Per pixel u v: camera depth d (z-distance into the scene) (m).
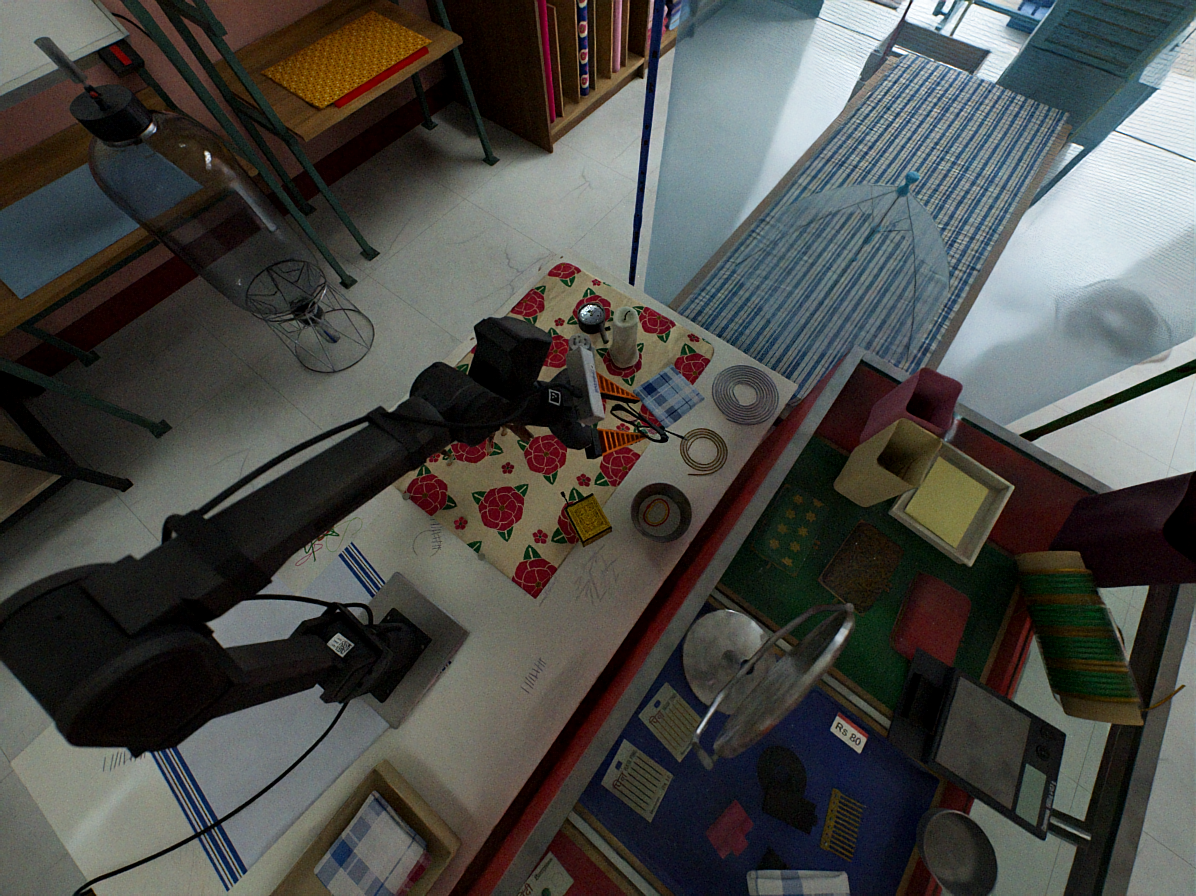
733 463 0.728
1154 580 0.448
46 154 1.292
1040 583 0.474
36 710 1.230
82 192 1.276
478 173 2.075
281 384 1.634
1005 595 0.718
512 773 0.564
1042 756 0.434
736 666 0.424
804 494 0.770
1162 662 0.482
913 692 0.457
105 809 0.547
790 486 0.781
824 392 0.609
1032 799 0.421
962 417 0.598
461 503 0.697
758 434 0.748
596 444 0.548
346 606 0.503
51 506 1.452
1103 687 0.421
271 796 0.553
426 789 0.557
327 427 1.568
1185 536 0.469
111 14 0.990
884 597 0.744
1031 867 1.114
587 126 2.212
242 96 1.489
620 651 0.811
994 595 0.739
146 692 0.228
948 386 0.514
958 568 0.763
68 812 0.545
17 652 0.213
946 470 0.561
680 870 0.605
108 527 1.427
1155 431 1.583
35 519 1.435
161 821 0.543
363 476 0.318
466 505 0.696
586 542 0.641
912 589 0.726
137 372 1.649
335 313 1.759
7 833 1.126
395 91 2.029
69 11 0.953
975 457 0.638
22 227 1.222
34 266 1.169
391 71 1.529
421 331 1.729
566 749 0.596
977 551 0.510
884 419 0.529
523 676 0.606
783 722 0.673
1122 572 0.468
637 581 0.655
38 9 0.926
